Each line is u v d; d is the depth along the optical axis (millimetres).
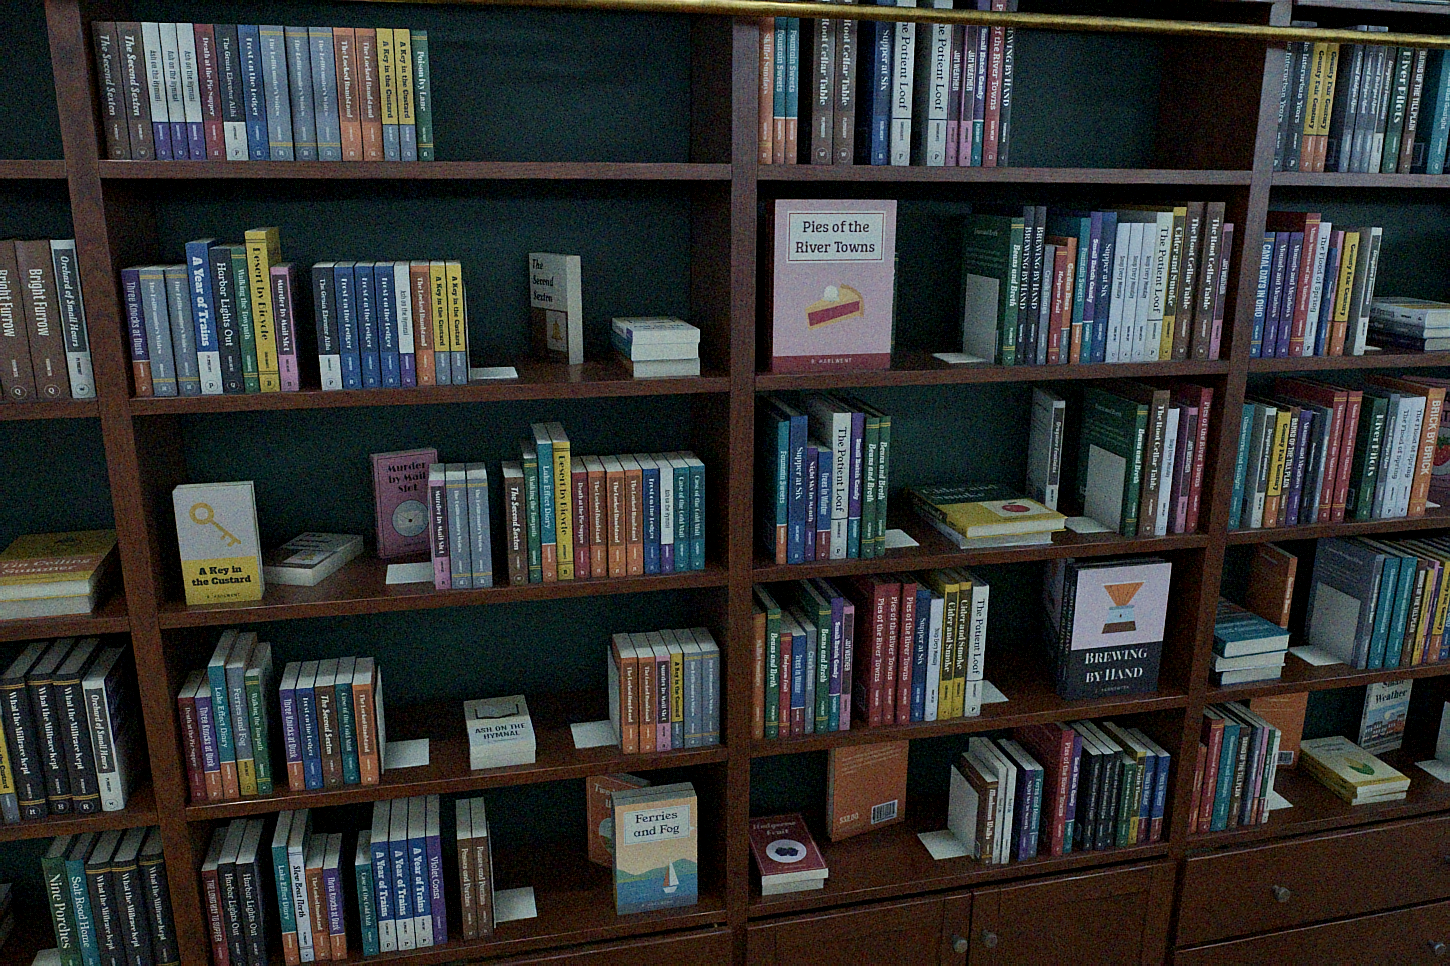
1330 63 1945
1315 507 2167
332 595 1763
